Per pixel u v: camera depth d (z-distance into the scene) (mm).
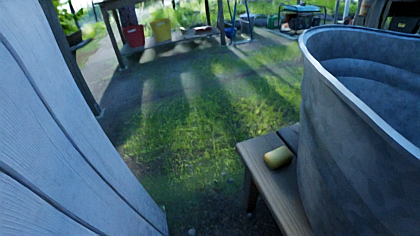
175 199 706
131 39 2000
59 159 187
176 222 627
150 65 1996
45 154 163
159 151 925
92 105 1200
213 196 703
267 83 1371
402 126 329
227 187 728
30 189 130
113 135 1068
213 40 2529
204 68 1701
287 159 367
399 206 88
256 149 424
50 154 172
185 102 1279
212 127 1037
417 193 76
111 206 282
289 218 286
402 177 83
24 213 112
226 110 1140
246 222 603
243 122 1042
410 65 280
